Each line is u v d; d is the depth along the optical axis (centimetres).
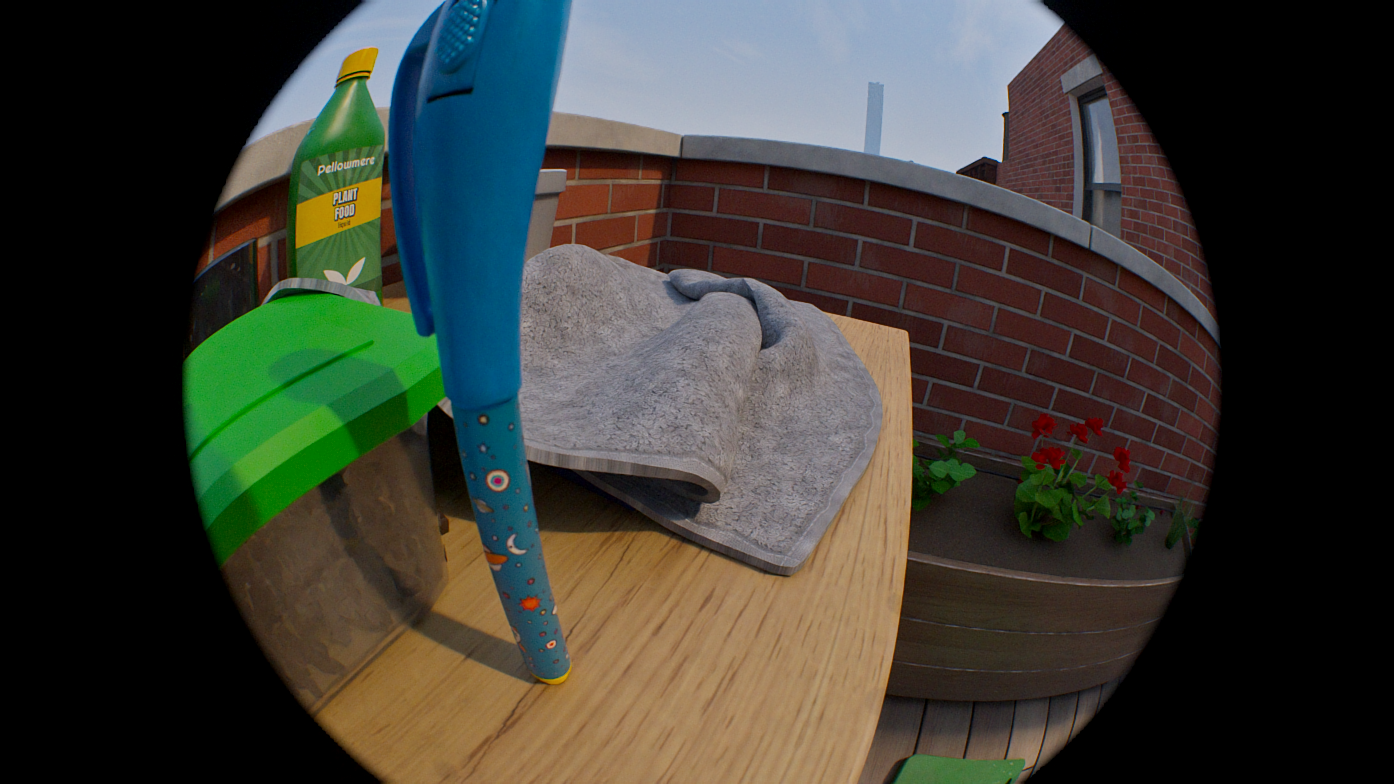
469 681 8.4
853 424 21.5
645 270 40.4
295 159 18.8
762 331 25.1
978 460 93.3
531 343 22.6
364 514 10.2
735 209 98.7
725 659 10.4
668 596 12.3
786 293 101.8
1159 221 99.9
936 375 95.2
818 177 89.3
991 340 87.3
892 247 89.2
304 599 6.6
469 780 5.5
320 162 20.2
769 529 14.6
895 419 23.3
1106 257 65.5
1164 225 95.0
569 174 68.9
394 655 8.3
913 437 98.7
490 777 5.8
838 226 91.9
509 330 5.4
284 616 7.2
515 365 5.8
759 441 19.4
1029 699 68.2
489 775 5.9
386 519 9.7
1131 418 75.1
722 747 7.9
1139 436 74.8
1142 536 63.1
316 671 6.1
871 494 17.4
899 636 70.4
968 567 61.0
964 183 75.2
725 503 15.7
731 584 12.9
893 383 27.7
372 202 27.0
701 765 7.3
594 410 16.2
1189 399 61.3
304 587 7.7
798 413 21.9
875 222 88.5
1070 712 54.3
